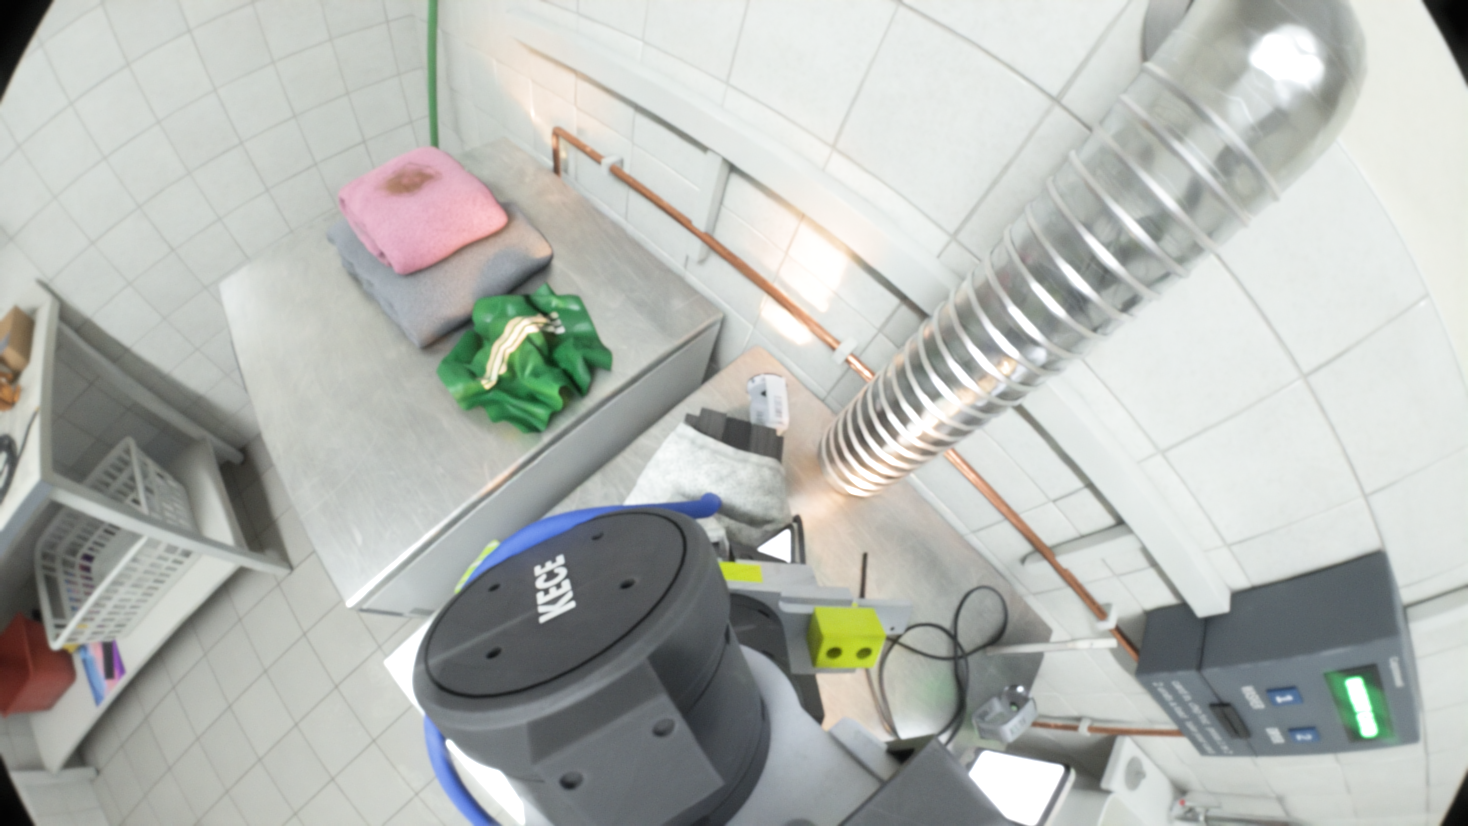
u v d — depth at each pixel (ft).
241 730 2.343
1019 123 0.861
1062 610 1.766
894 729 1.283
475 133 2.813
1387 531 0.506
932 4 0.789
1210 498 0.985
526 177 2.042
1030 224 0.706
